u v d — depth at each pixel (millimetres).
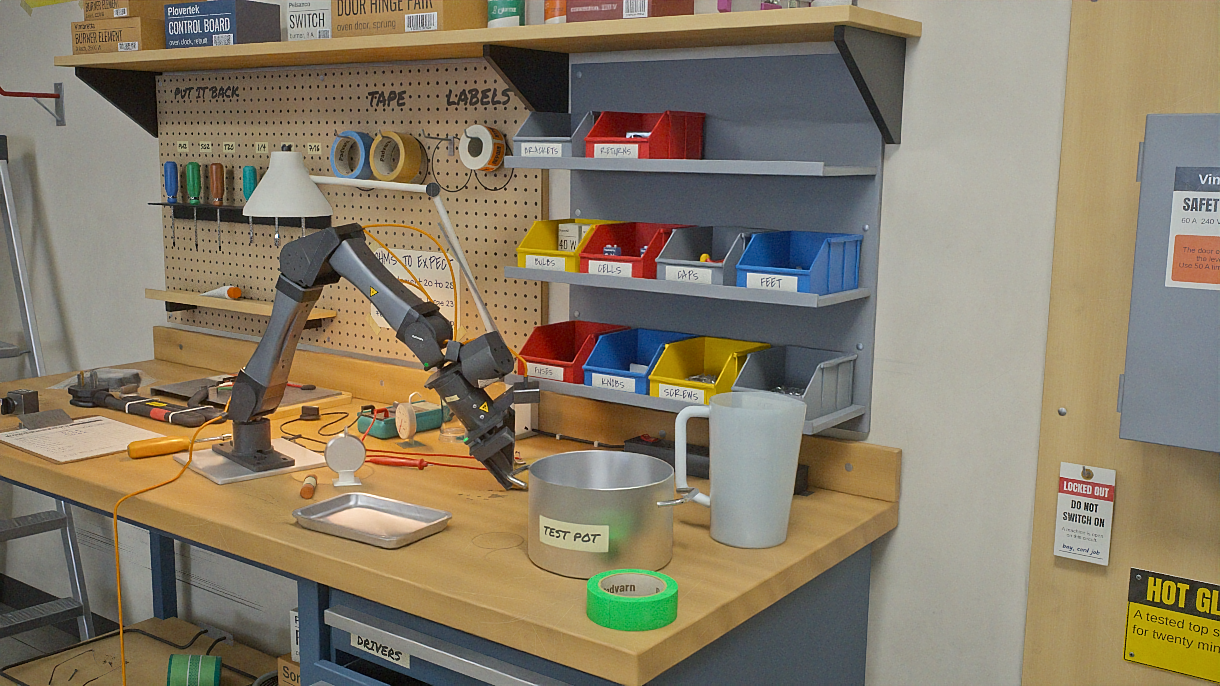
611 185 2150
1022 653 1818
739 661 1545
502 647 1481
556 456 1670
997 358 1785
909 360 1868
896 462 1867
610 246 1998
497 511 1809
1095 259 1666
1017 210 1740
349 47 2156
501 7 2013
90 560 3420
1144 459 1660
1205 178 1459
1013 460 1790
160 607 3064
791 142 1927
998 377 1788
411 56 2310
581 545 1517
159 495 1870
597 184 2168
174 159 2904
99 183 3153
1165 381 1515
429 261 2430
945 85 1780
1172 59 1577
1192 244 1477
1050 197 1710
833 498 1899
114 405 2447
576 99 2172
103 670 2767
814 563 1658
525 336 2303
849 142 1868
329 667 1642
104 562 3375
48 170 3294
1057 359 1714
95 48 2666
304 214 2097
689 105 2032
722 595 1480
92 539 3399
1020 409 1774
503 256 2311
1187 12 1560
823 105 1886
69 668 2776
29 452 2105
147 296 2875
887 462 1875
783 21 1642
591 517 1509
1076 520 1711
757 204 1978
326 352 2693
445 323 1895
